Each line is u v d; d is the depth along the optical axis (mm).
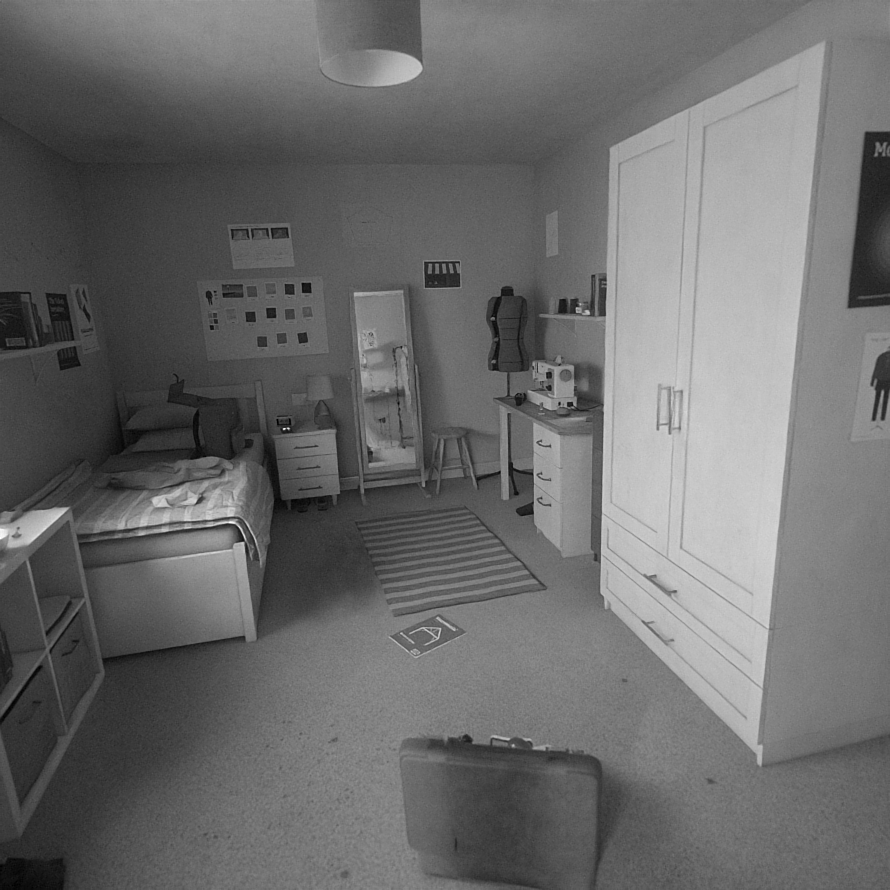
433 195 4337
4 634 1836
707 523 1944
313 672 2385
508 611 2776
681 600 2130
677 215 1930
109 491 2829
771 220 1563
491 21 2076
